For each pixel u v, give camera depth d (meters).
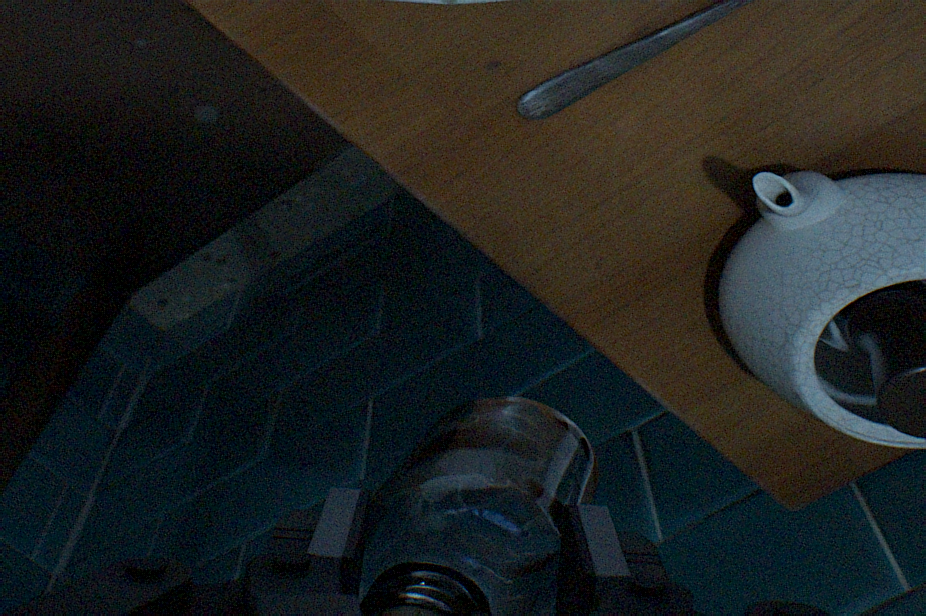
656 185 0.537
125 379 1.289
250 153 0.844
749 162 0.534
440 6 0.510
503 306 0.975
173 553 0.934
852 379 0.549
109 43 0.817
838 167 0.536
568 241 0.546
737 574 0.590
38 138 0.839
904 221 0.478
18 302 1.255
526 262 0.549
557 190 0.537
